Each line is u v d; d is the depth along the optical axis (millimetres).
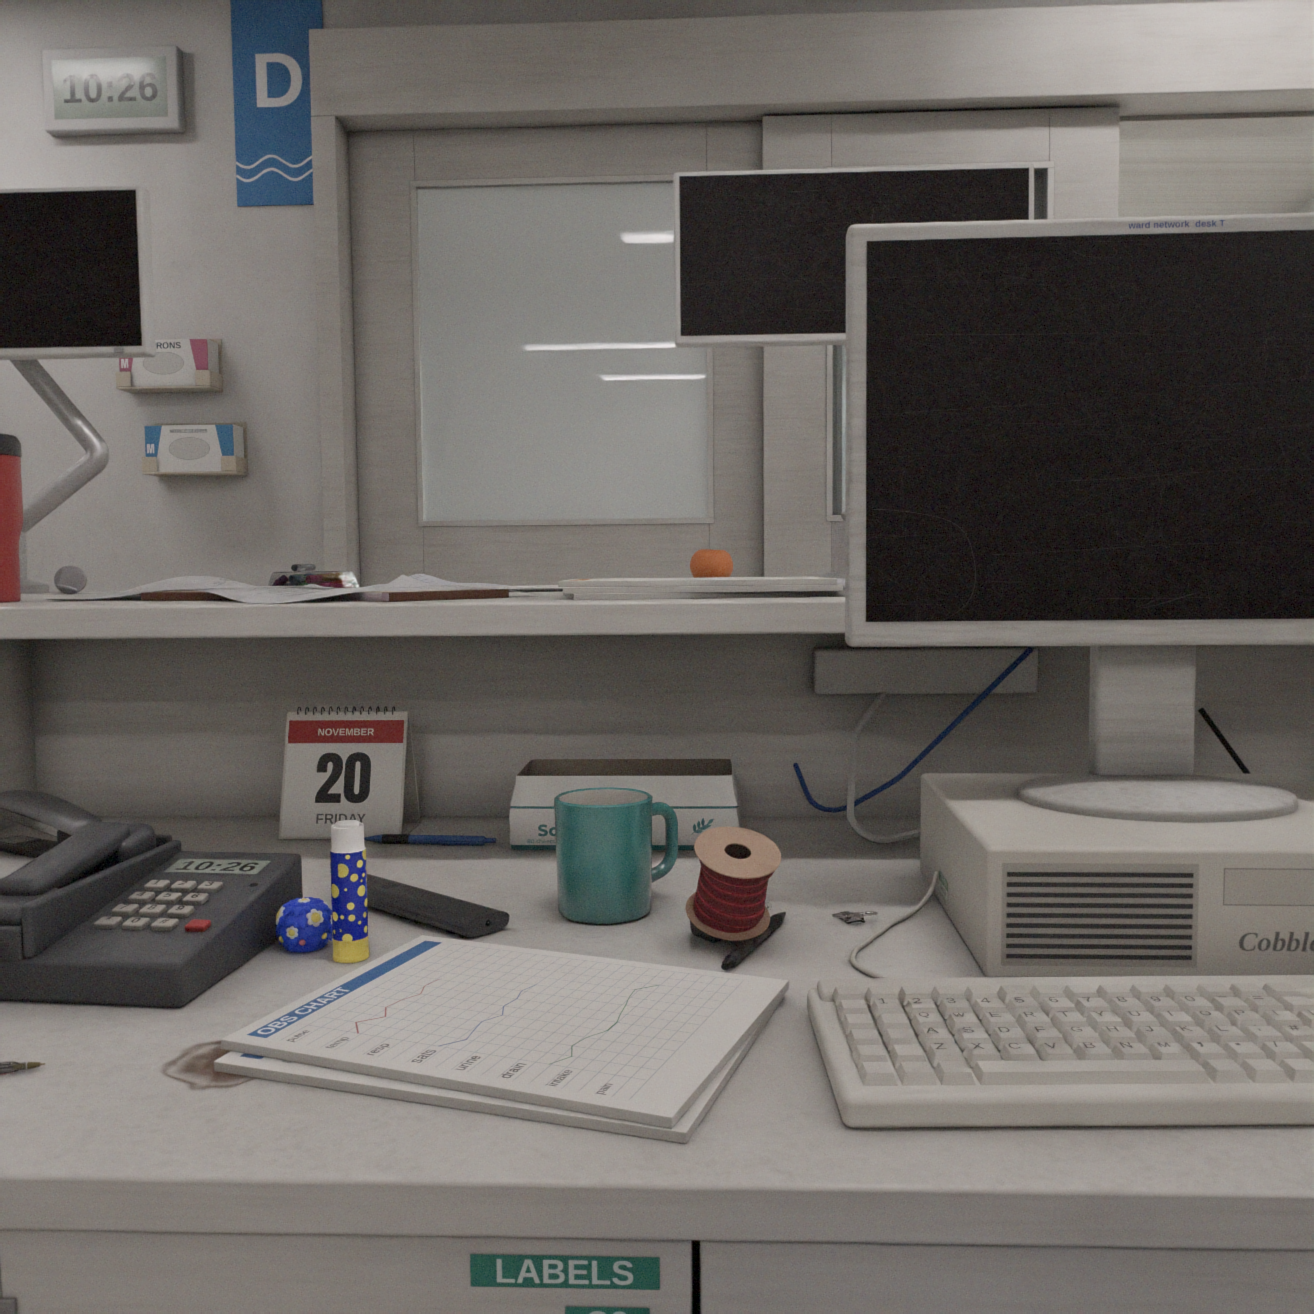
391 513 3175
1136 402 921
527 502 3171
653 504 3156
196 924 826
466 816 1376
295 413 3208
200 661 1377
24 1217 570
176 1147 594
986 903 818
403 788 1268
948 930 932
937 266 922
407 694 1369
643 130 3075
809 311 1631
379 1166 574
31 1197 570
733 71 2948
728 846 894
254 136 3156
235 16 3136
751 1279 569
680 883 1077
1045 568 934
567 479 3162
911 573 940
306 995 770
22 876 830
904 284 925
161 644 1378
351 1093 653
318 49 2990
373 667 1369
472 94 2981
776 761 1355
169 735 1385
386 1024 720
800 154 3016
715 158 3072
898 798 1352
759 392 3109
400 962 832
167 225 3187
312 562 3234
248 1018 764
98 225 1666
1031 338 922
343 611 1102
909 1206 551
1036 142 2988
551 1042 690
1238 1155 576
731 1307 570
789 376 3056
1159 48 2900
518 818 1203
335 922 868
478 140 3096
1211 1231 545
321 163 3010
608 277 3120
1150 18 2896
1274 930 805
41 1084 669
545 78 2970
